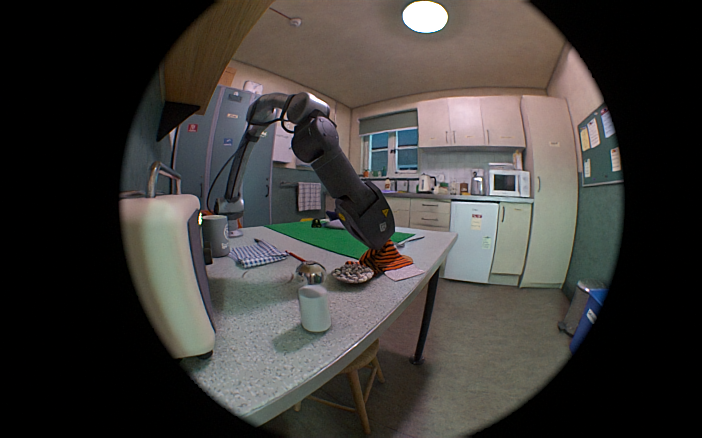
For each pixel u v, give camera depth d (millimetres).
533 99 1206
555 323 685
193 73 251
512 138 1567
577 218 1009
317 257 451
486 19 812
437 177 2330
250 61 1404
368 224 354
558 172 1140
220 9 120
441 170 2332
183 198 129
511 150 1732
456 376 588
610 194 519
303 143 305
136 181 170
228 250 370
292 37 1206
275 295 246
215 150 1088
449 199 1819
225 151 1168
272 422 283
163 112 299
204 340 81
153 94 170
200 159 984
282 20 946
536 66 1103
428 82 2099
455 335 937
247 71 1467
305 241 578
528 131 1347
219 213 491
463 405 394
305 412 383
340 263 422
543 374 365
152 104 185
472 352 740
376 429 334
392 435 301
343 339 171
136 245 50
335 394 518
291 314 205
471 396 432
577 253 924
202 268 145
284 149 1978
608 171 525
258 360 111
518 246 1410
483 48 1193
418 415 392
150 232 61
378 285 318
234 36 200
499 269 1510
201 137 961
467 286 1630
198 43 169
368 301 262
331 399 484
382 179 2820
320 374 118
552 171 1180
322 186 2701
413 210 2037
